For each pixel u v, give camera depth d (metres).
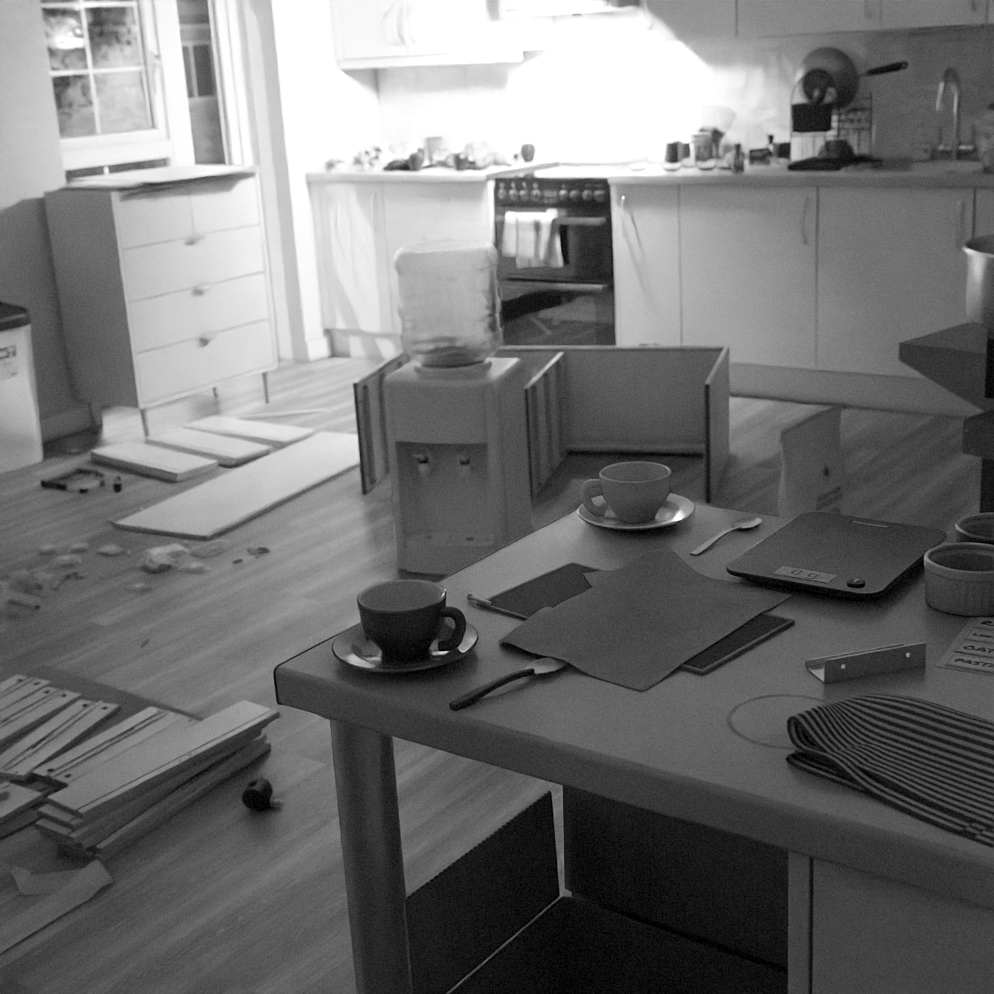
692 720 1.229
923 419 5.531
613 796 1.181
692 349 5.139
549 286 6.349
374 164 6.972
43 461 5.679
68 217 5.704
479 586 1.560
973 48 5.630
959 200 5.246
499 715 1.259
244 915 2.603
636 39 6.452
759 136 6.241
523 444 4.290
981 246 3.477
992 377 3.377
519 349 5.302
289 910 2.610
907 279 5.443
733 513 1.745
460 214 6.565
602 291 6.199
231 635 3.864
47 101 5.781
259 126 6.957
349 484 5.141
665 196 5.937
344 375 6.862
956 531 1.514
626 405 5.263
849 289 5.587
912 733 1.163
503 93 6.935
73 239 5.724
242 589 4.192
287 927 2.560
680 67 6.366
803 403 5.867
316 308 7.205
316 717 3.359
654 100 6.483
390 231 6.829
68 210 5.693
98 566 4.455
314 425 5.979
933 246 5.351
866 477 4.874
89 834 2.813
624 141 6.628
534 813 1.600
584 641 1.390
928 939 1.071
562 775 1.207
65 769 3.133
